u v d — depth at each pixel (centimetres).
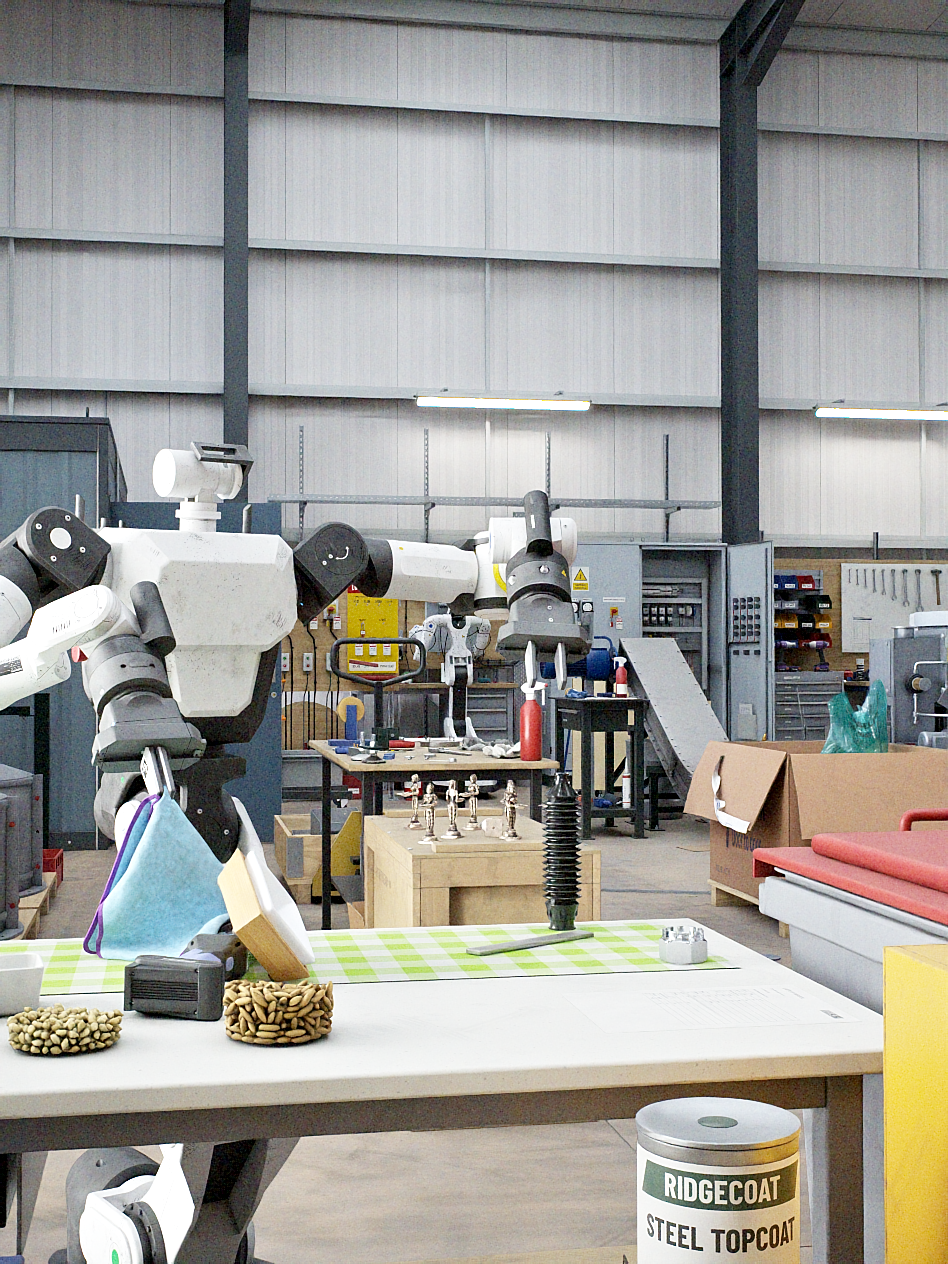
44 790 922.2
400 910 416.2
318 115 1437.2
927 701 834.6
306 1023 137.0
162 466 226.5
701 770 729.4
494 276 1463.9
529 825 448.7
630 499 1425.4
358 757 542.2
